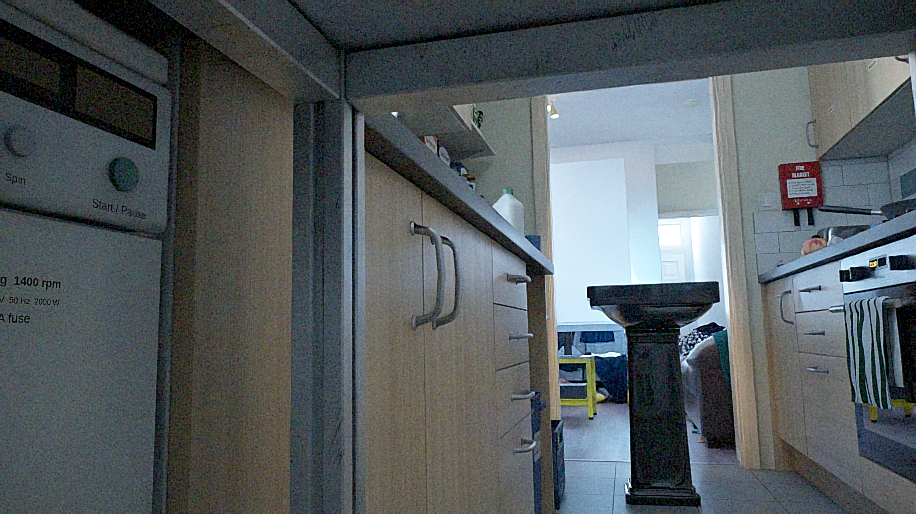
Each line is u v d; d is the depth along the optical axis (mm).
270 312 510
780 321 2806
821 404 2274
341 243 441
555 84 436
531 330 2337
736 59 402
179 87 444
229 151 467
